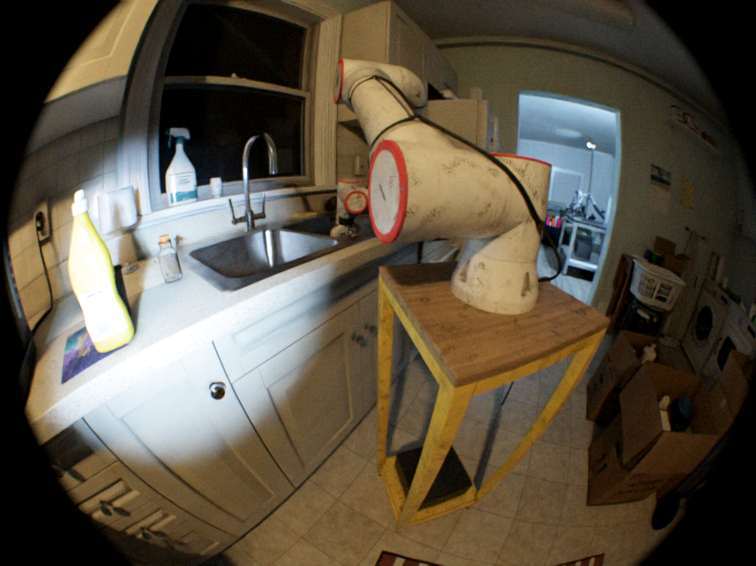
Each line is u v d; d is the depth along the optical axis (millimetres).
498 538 505
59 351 127
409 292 375
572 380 341
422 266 482
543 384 1264
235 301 356
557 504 567
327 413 747
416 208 220
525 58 1441
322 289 616
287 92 926
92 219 362
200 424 350
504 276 309
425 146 227
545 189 267
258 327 461
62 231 249
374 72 384
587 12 443
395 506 612
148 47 250
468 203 236
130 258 519
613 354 958
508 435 975
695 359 865
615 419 664
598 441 717
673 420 403
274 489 557
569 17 700
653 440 317
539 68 1422
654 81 660
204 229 753
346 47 974
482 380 230
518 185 248
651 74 636
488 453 899
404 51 992
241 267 788
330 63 977
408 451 726
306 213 1064
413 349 1336
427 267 478
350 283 705
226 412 404
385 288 448
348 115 1139
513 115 1755
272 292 407
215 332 320
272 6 595
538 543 421
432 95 1562
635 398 551
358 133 1359
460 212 238
